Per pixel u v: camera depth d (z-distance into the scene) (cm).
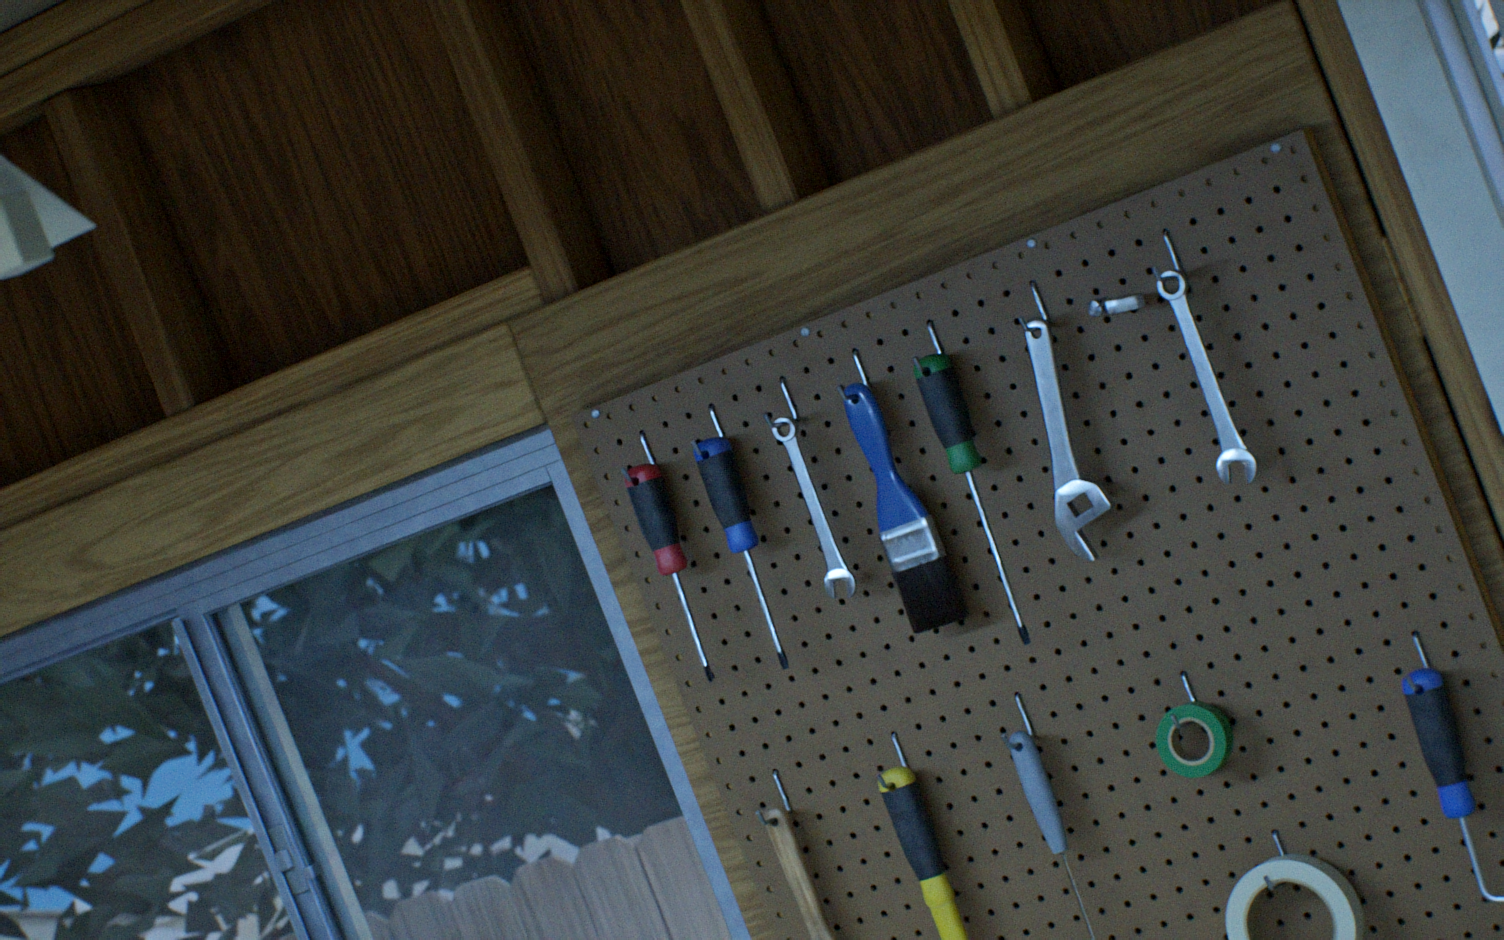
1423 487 267.5
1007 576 279.9
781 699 297.2
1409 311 267.5
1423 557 268.7
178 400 323.7
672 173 303.9
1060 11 284.5
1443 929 274.5
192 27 314.8
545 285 303.2
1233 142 270.9
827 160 296.9
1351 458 269.6
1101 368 277.4
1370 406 268.0
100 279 334.5
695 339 296.2
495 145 302.4
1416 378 268.3
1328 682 274.4
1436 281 266.0
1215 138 271.5
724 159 301.3
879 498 284.6
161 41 315.9
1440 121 262.1
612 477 300.1
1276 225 268.3
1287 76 267.8
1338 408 269.2
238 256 326.6
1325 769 276.1
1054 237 276.8
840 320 287.0
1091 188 277.0
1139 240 276.2
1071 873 284.6
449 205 314.9
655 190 305.0
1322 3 265.3
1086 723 284.7
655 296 297.1
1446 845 272.9
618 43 303.6
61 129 323.1
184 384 323.2
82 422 339.2
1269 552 274.3
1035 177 279.0
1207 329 272.6
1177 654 279.7
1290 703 276.2
